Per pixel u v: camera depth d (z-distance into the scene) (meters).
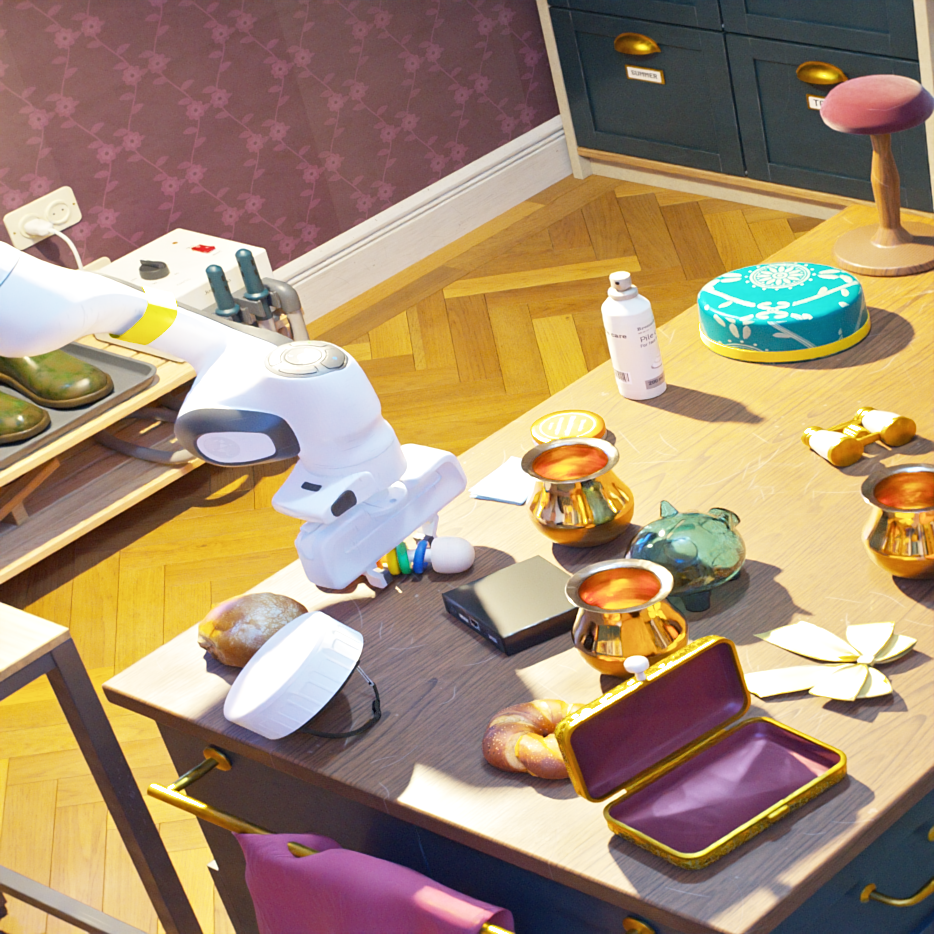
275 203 4.522
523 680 2.298
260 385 2.279
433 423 4.294
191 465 4.088
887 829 2.130
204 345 2.385
